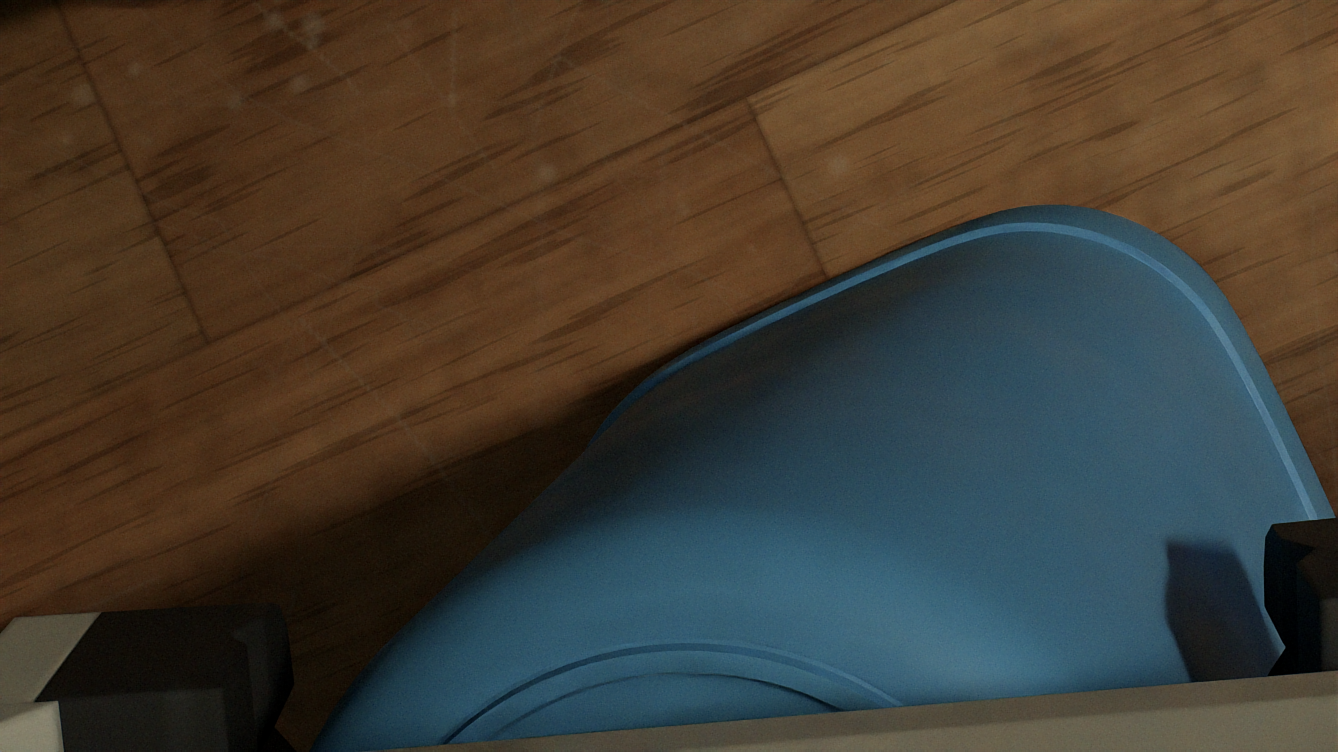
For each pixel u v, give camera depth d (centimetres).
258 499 23.9
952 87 23.1
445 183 23.6
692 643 13.2
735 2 23.3
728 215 23.3
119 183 23.9
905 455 15.0
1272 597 15.8
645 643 13.2
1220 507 18.5
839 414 15.6
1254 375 22.0
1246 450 20.5
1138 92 22.9
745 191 23.3
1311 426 22.9
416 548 23.7
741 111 23.3
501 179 23.5
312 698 23.9
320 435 23.8
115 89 23.9
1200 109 22.9
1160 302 21.1
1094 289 20.3
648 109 23.4
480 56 23.5
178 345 23.9
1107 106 23.0
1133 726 10.2
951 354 17.4
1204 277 22.5
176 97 23.8
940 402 16.2
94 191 23.9
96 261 24.0
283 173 23.7
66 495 24.0
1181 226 22.9
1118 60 23.0
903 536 13.7
